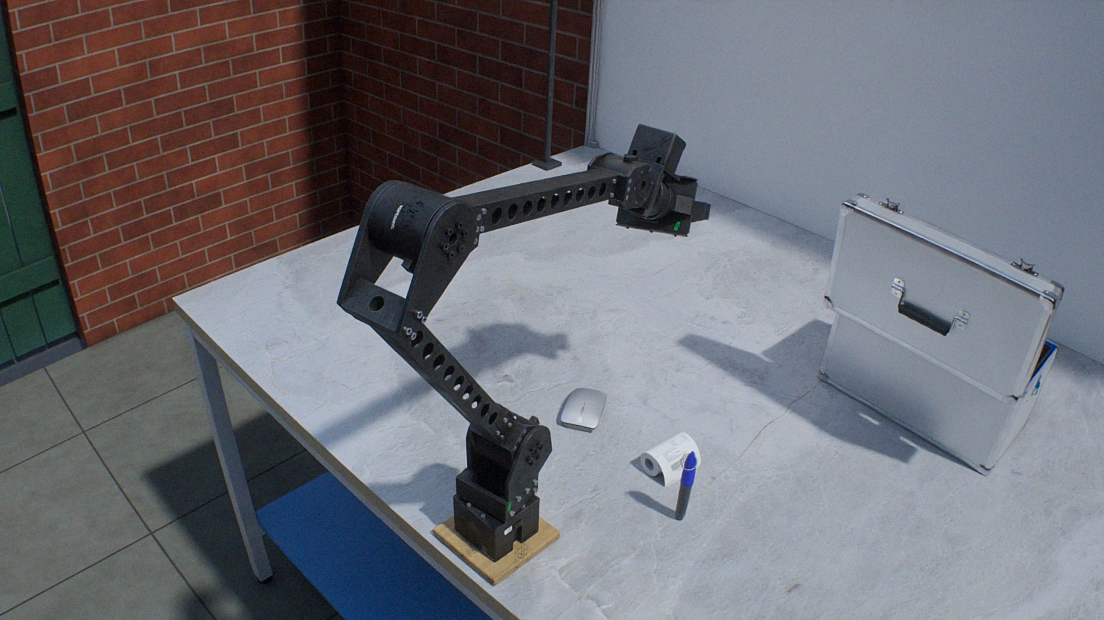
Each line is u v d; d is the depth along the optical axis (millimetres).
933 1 1534
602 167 1041
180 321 3107
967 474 1254
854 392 1413
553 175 2190
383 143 3287
